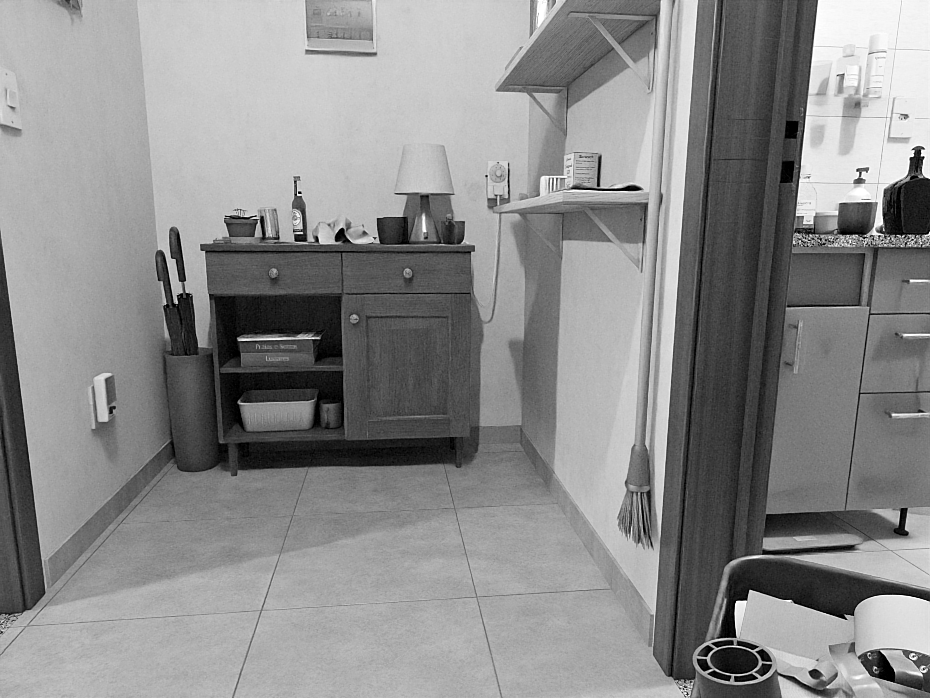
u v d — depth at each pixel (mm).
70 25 1682
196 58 2192
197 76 2203
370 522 1869
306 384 2427
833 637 584
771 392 1132
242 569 1607
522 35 2303
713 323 1095
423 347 2166
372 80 2271
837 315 1625
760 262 1078
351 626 1378
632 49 1373
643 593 1359
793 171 1062
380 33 2246
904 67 1977
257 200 2300
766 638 590
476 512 1939
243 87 2226
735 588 673
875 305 1632
